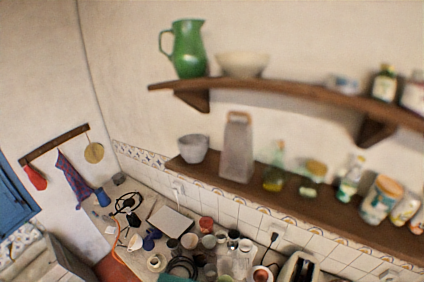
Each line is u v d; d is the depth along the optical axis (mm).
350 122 366
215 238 950
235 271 825
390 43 174
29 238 969
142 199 1334
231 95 563
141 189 1462
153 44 599
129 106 982
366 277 560
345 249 583
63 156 1066
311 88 241
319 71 345
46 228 1121
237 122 504
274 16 314
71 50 834
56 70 818
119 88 938
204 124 719
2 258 729
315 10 243
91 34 772
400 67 189
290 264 645
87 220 1518
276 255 874
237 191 519
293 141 522
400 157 298
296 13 276
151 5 465
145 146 1132
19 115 712
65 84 932
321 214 408
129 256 925
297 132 496
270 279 753
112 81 941
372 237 312
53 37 663
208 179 577
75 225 1400
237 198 852
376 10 146
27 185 908
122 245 983
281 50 371
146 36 587
